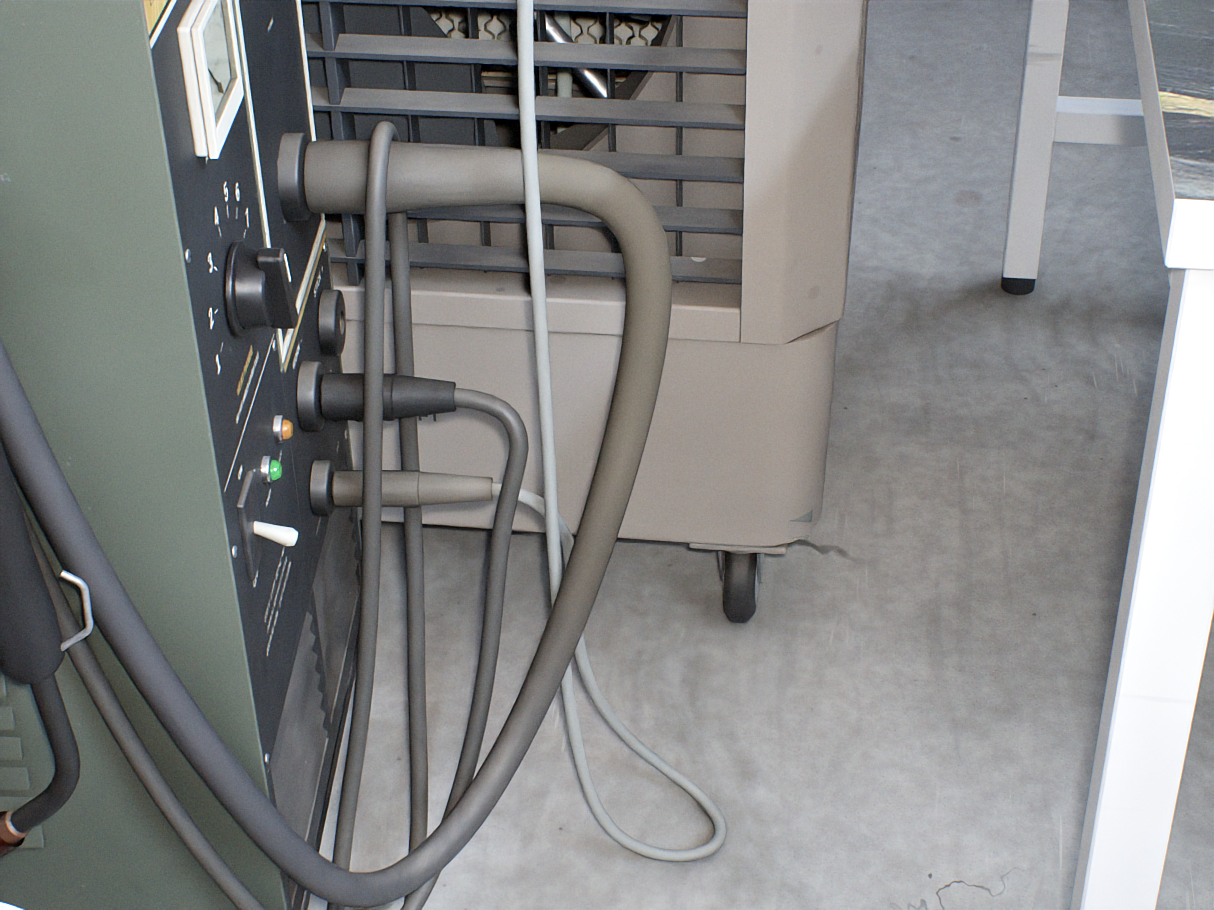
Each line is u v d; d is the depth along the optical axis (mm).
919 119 2550
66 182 977
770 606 1782
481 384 1595
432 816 1584
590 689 1500
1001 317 2164
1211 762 1614
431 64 1527
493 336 1566
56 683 1091
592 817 1579
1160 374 866
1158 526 883
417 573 1410
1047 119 2079
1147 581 901
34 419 1023
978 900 1502
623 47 1428
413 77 1489
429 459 1647
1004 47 2719
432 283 1557
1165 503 876
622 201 1253
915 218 2343
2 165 973
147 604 1127
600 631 1760
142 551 1106
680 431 1595
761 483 1614
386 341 1583
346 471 1352
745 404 1571
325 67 1571
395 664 1730
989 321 2158
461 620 1776
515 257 1530
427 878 1333
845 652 1731
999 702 1676
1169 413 850
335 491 1346
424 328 1570
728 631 1756
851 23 1416
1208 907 1492
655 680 1707
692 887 1518
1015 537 1855
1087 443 1973
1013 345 2118
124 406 1051
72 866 1250
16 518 1020
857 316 2171
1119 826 987
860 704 1677
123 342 1029
